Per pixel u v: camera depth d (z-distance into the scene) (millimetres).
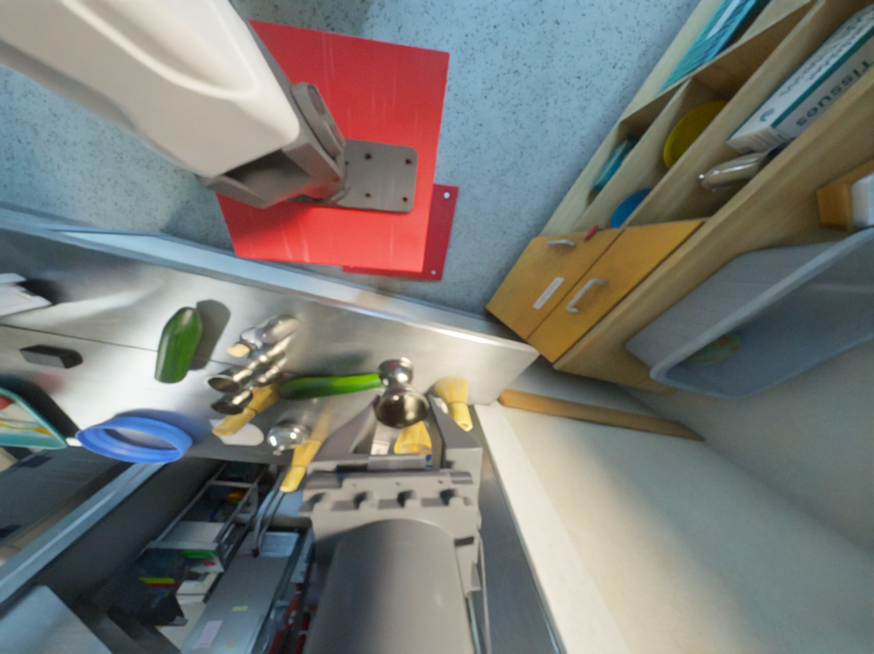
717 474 458
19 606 735
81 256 253
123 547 1121
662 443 513
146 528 1230
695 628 208
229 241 1027
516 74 742
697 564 266
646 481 377
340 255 270
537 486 293
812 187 354
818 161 334
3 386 369
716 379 517
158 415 430
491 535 267
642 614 206
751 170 439
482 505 301
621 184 693
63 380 368
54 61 55
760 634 218
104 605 1152
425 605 69
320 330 322
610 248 569
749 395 477
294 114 99
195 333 294
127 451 476
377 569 77
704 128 618
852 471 400
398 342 338
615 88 767
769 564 294
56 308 291
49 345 326
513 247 1075
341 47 176
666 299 468
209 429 462
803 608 253
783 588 268
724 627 215
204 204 938
